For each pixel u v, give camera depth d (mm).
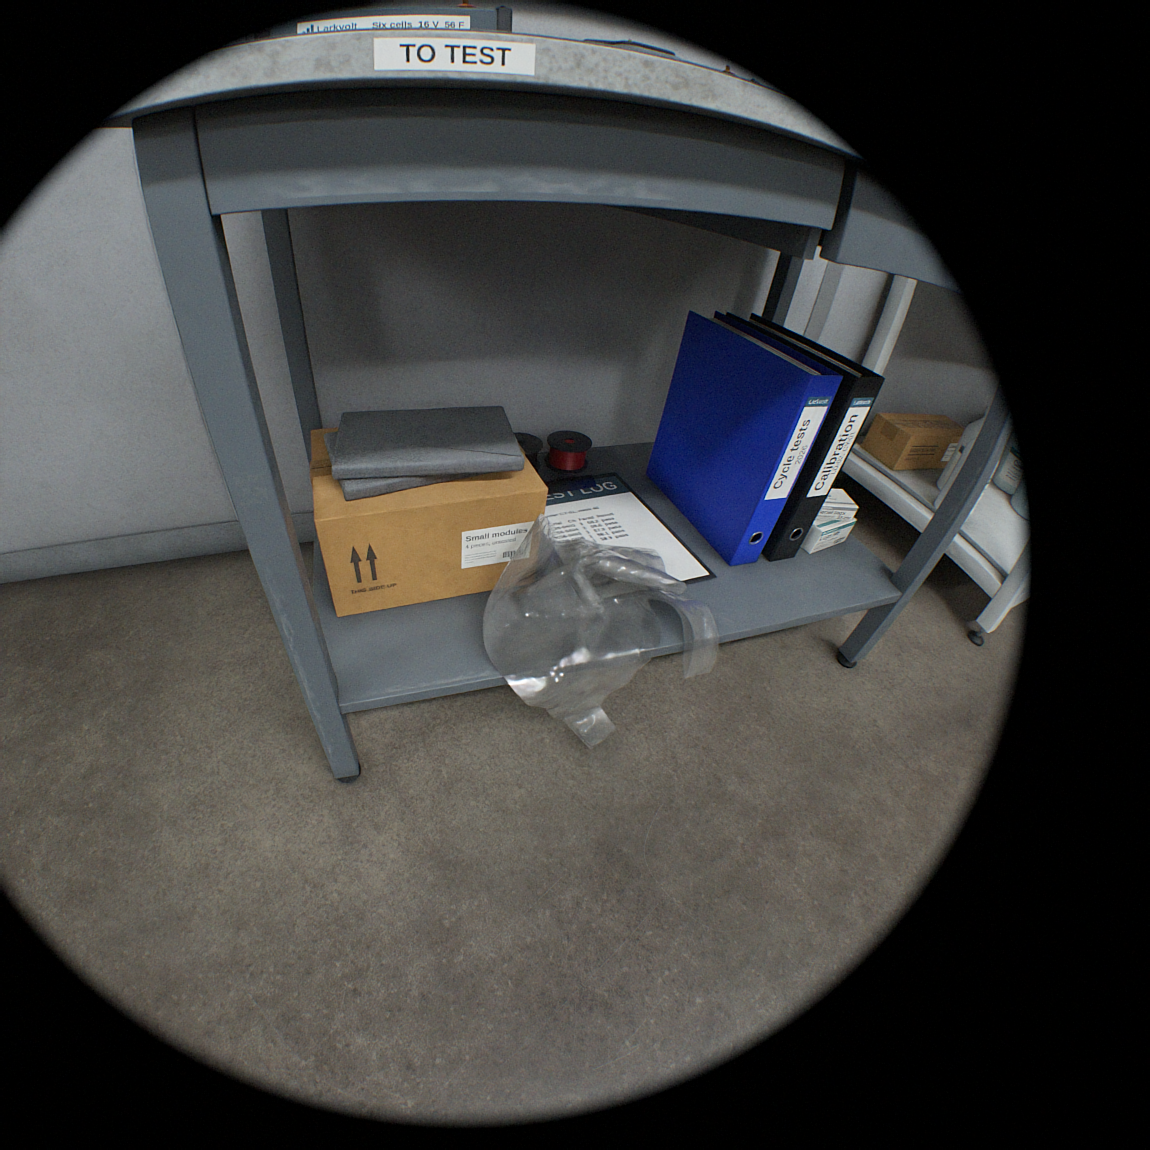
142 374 814
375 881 606
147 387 830
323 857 626
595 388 1028
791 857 615
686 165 281
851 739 747
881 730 756
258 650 886
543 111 250
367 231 753
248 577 1031
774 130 260
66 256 662
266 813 667
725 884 596
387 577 657
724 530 771
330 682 542
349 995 507
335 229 741
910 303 1025
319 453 688
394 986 516
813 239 345
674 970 523
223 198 247
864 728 761
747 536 732
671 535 824
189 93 188
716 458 765
